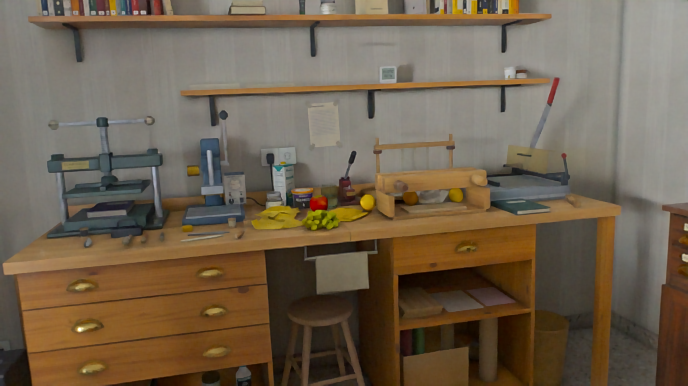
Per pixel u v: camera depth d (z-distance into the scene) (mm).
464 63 2651
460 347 2322
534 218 2081
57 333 1790
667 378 2119
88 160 2090
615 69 2844
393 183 2084
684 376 2042
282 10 2420
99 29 2266
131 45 2303
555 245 2928
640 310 2834
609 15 2787
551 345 2360
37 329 1774
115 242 1891
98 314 1810
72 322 1795
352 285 1982
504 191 2280
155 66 2337
